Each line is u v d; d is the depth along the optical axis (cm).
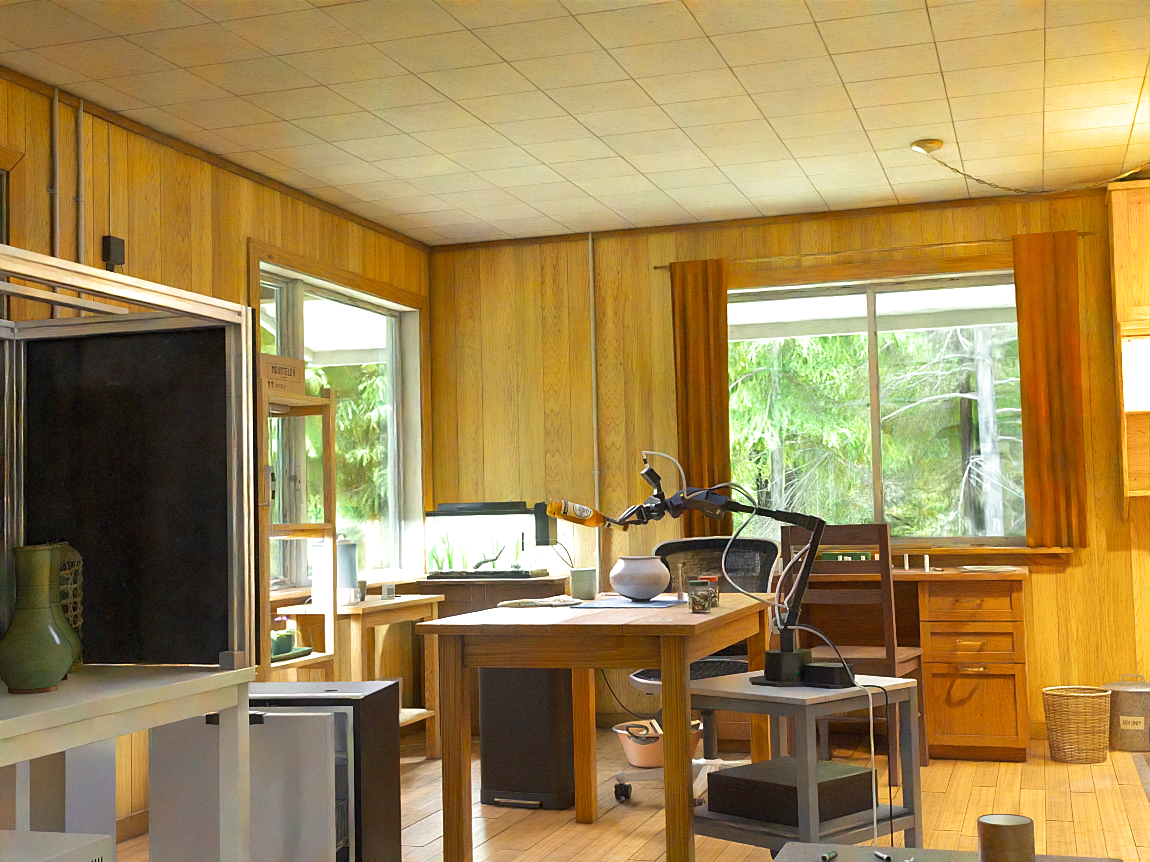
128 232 476.0
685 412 660.3
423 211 631.5
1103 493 610.8
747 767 384.0
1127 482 585.6
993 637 562.8
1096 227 616.7
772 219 658.5
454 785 366.4
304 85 444.6
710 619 359.1
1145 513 605.3
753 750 452.4
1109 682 606.6
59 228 442.2
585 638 359.5
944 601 569.2
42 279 238.0
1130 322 587.2
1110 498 609.8
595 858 420.0
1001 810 473.2
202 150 517.4
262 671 480.4
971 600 561.0
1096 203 617.1
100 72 427.2
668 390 671.8
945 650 568.2
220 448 303.7
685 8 384.6
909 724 375.4
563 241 689.9
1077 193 618.0
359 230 640.1
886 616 522.6
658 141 521.5
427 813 489.5
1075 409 608.1
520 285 697.2
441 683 368.9
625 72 439.2
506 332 698.4
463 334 705.3
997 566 584.4
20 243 422.6
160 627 305.6
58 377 315.8
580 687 470.9
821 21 397.8
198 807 332.5
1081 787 508.2
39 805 354.9
